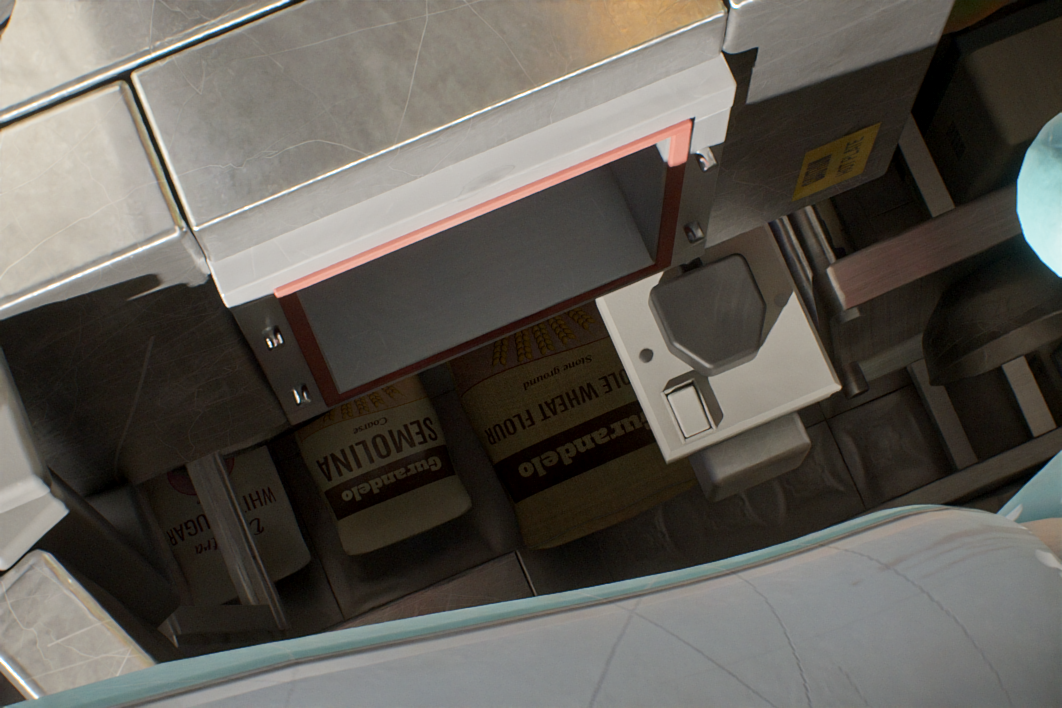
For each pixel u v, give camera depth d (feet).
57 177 2.644
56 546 2.755
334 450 15.154
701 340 4.135
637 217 3.382
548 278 3.418
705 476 4.314
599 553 15.965
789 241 8.892
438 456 15.233
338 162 2.644
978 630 0.338
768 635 0.335
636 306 4.217
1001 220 7.435
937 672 0.334
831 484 16.055
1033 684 0.336
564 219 3.432
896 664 0.334
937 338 8.127
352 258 2.816
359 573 15.931
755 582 0.346
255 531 15.196
